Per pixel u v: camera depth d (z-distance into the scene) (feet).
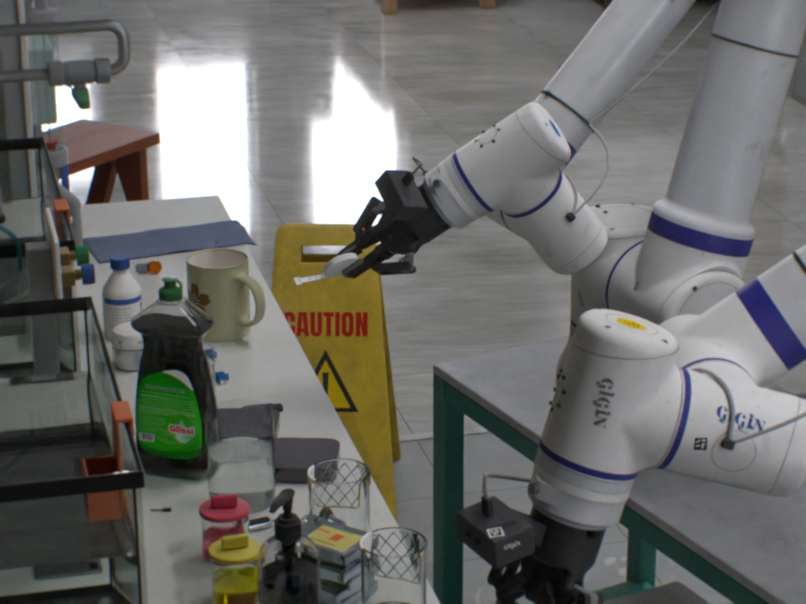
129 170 15.637
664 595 11.308
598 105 9.910
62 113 24.269
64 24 8.599
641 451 6.325
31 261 8.095
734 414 6.303
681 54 27.053
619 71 9.899
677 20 9.988
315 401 9.644
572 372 6.309
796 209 20.665
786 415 6.368
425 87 25.412
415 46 27.524
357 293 13.743
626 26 9.885
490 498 6.326
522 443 10.348
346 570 7.688
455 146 22.884
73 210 10.937
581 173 21.879
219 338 10.363
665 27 9.943
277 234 13.718
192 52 27.221
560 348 11.291
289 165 22.188
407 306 18.029
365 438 13.824
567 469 6.329
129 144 15.200
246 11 29.649
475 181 9.300
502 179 9.288
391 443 14.855
